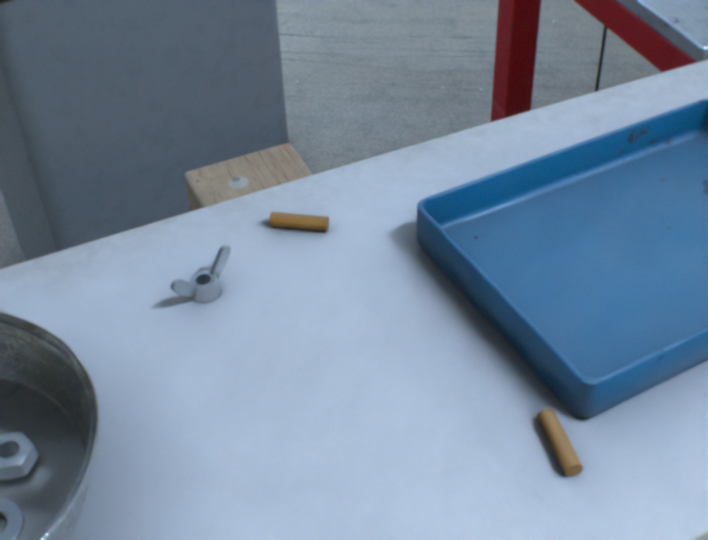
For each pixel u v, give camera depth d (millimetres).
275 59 1300
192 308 460
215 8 1200
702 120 545
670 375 410
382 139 1862
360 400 414
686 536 357
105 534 367
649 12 833
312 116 1931
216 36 1224
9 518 354
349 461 390
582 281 459
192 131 1286
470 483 380
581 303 448
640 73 2017
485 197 495
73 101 1158
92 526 370
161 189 1310
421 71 2047
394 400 413
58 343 389
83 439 384
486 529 364
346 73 2051
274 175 571
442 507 372
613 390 393
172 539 365
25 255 1607
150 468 390
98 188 1250
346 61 2089
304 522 369
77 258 490
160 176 1297
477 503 373
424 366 427
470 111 1925
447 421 404
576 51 2093
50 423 394
